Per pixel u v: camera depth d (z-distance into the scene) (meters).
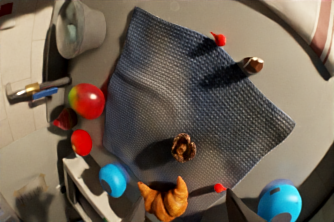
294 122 0.164
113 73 0.300
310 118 0.151
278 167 0.191
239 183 0.232
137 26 0.248
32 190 0.487
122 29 0.268
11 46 0.213
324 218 0.495
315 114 0.145
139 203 0.099
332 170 0.639
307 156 0.161
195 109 0.238
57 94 0.418
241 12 0.170
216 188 0.238
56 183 0.665
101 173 0.344
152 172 0.322
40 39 0.288
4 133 0.275
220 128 0.225
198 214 0.290
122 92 0.303
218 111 0.220
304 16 0.118
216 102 0.218
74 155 0.521
